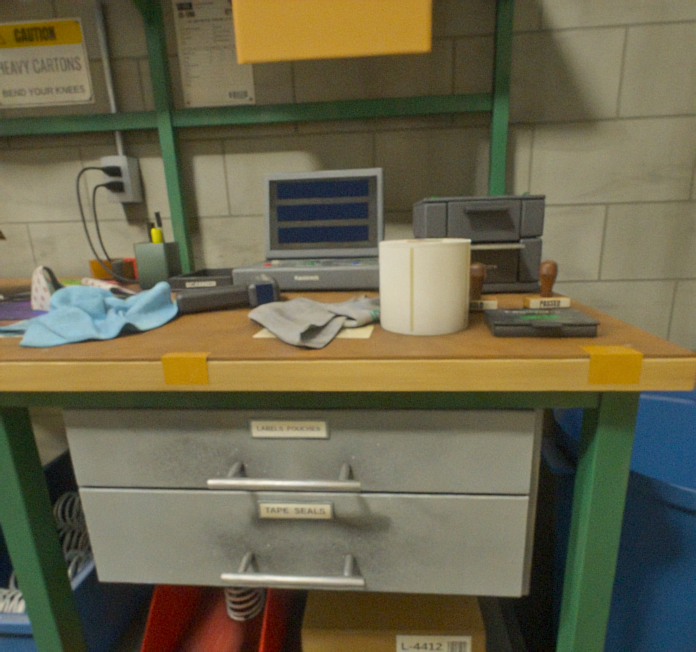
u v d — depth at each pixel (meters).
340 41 0.815
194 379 0.446
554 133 1.080
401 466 0.492
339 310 0.554
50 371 0.456
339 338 0.494
